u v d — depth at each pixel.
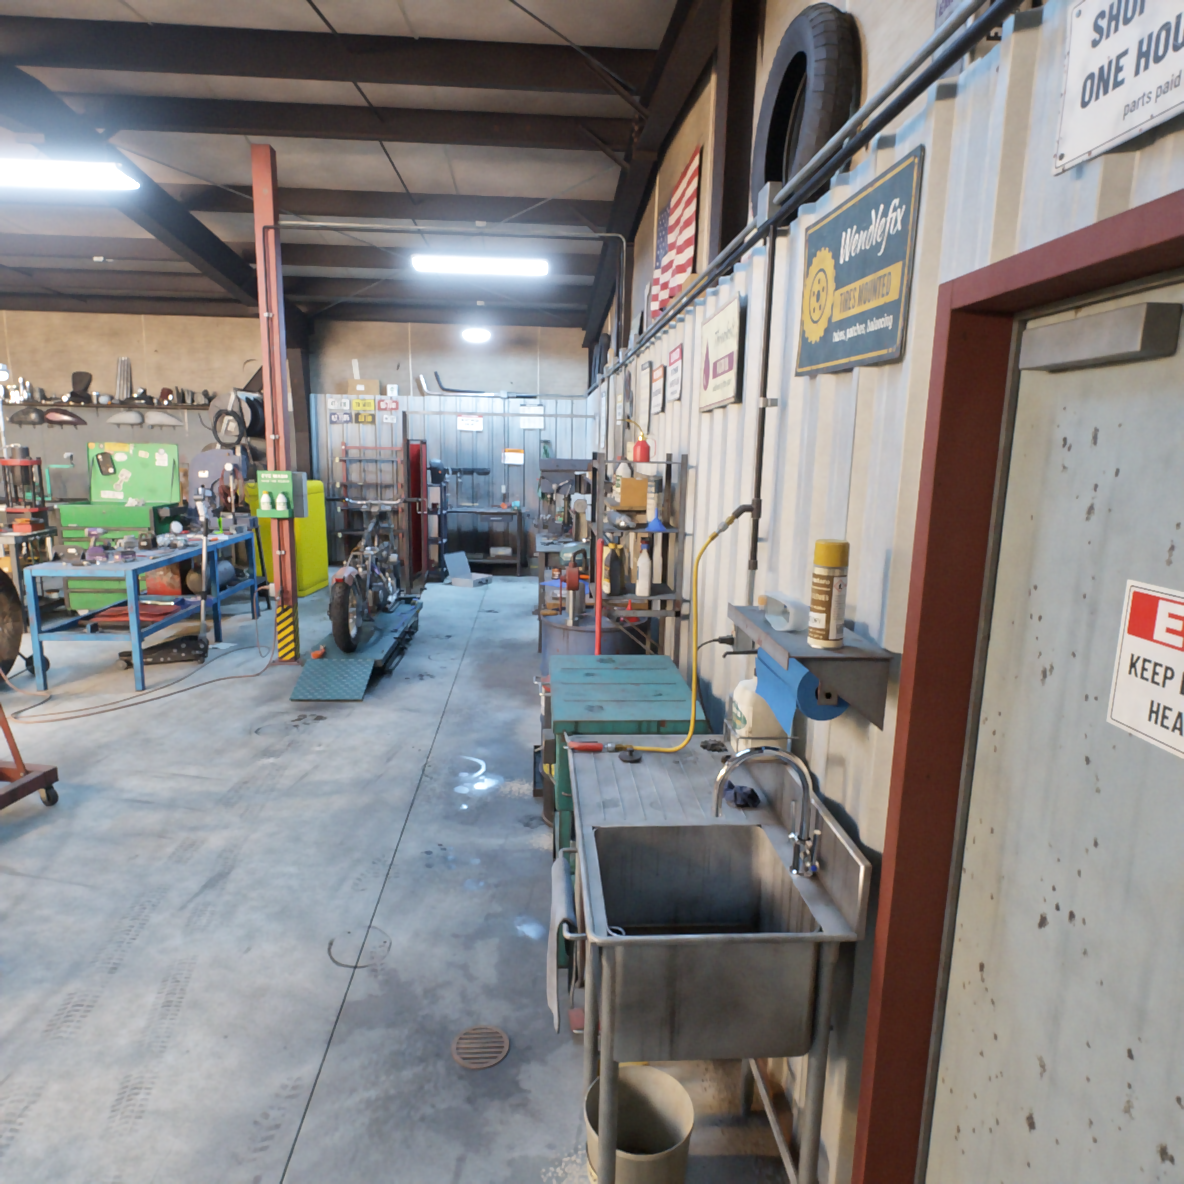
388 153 6.257
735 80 3.073
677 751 2.442
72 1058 2.318
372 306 10.878
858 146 1.566
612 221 7.102
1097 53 0.945
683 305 3.401
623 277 6.090
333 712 5.297
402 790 4.139
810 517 1.938
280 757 4.533
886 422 1.585
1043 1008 1.221
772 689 1.726
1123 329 1.000
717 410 2.994
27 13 4.472
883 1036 1.528
